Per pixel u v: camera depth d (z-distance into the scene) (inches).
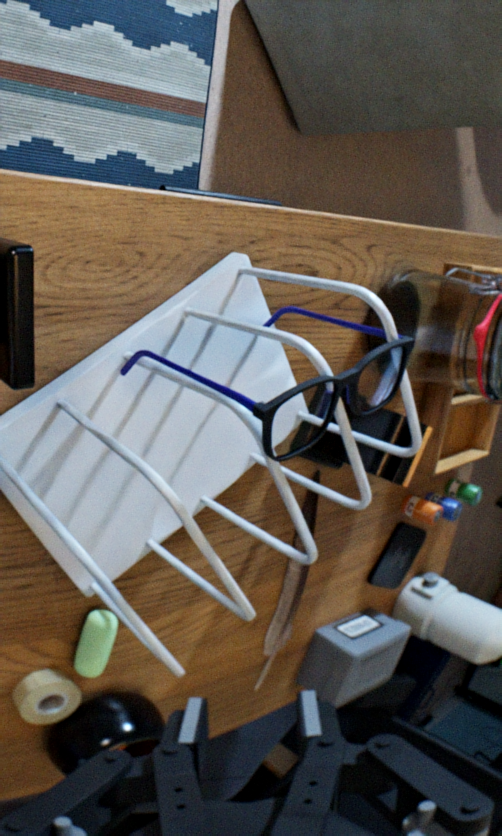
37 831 3.86
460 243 26.44
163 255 18.02
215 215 18.94
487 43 37.79
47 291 16.21
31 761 15.83
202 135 54.67
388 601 25.88
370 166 66.96
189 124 53.94
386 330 14.37
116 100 50.26
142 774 5.25
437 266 25.43
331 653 21.64
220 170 56.02
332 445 19.82
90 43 48.92
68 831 3.98
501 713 85.59
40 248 16.09
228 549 19.83
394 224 23.63
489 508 91.34
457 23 38.97
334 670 21.03
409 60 44.16
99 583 10.44
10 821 3.97
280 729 38.97
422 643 72.51
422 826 3.33
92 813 4.54
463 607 23.55
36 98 46.76
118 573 16.74
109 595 10.55
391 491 24.77
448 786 3.69
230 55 56.36
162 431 17.34
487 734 82.86
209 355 18.12
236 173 56.97
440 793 3.62
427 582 25.63
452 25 39.40
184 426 17.74
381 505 24.46
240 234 19.46
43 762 16.07
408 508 24.89
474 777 26.33
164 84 52.54
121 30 50.30
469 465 28.70
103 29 49.46
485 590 96.95
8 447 14.95
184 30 53.46
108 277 17.13
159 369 15.06
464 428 27.41
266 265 20.07
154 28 51.90
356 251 22.40
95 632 16.15
